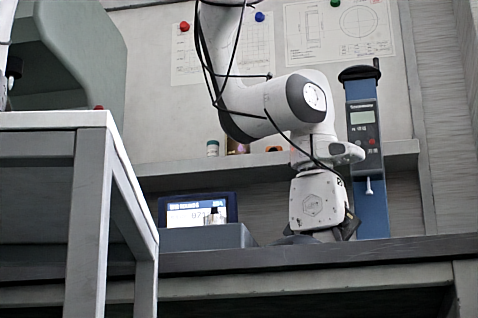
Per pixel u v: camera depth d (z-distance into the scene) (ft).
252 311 4.411
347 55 6.287
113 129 1.920
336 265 3.268
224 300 4.047
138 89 6.603
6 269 3.526
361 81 5.214
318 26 6.457
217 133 6.267
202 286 3.391
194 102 6.430
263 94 4.002
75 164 1.807
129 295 3.448
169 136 6.353
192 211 5.309
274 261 3.263
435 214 5.558
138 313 2.798
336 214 3.997
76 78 4.968
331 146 4.074
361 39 6.318
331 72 6.260
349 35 6.358
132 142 6.408
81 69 4.993
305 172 4.117
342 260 3.201
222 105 4.132
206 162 5.621
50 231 2.751
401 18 6.258
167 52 6.689
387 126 5.965
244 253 3.307
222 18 3.854
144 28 6.846
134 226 2.416
